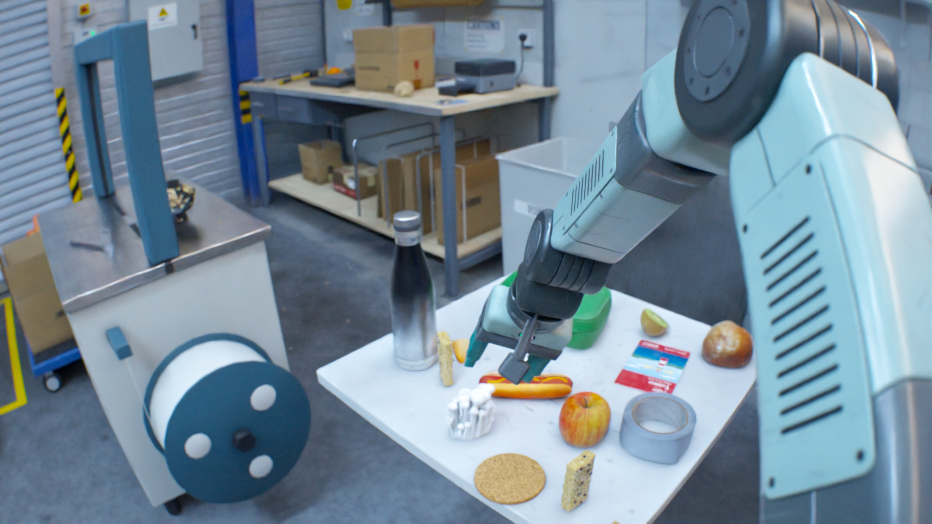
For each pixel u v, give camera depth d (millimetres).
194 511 1491
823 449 149
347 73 3143
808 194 182
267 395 1306
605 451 784
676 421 810
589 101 2732
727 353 931
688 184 370
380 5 3556
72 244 1365
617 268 2192
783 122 202
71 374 2075
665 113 318
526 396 889
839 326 156
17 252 2004
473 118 3316
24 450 1590
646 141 352
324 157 3735
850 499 130
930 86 1529
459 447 804
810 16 200
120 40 1004
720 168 331
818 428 154
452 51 3254
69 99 2859
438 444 811
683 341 1033
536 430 834
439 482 1672
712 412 841
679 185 374
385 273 2979
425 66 2774
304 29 3993
